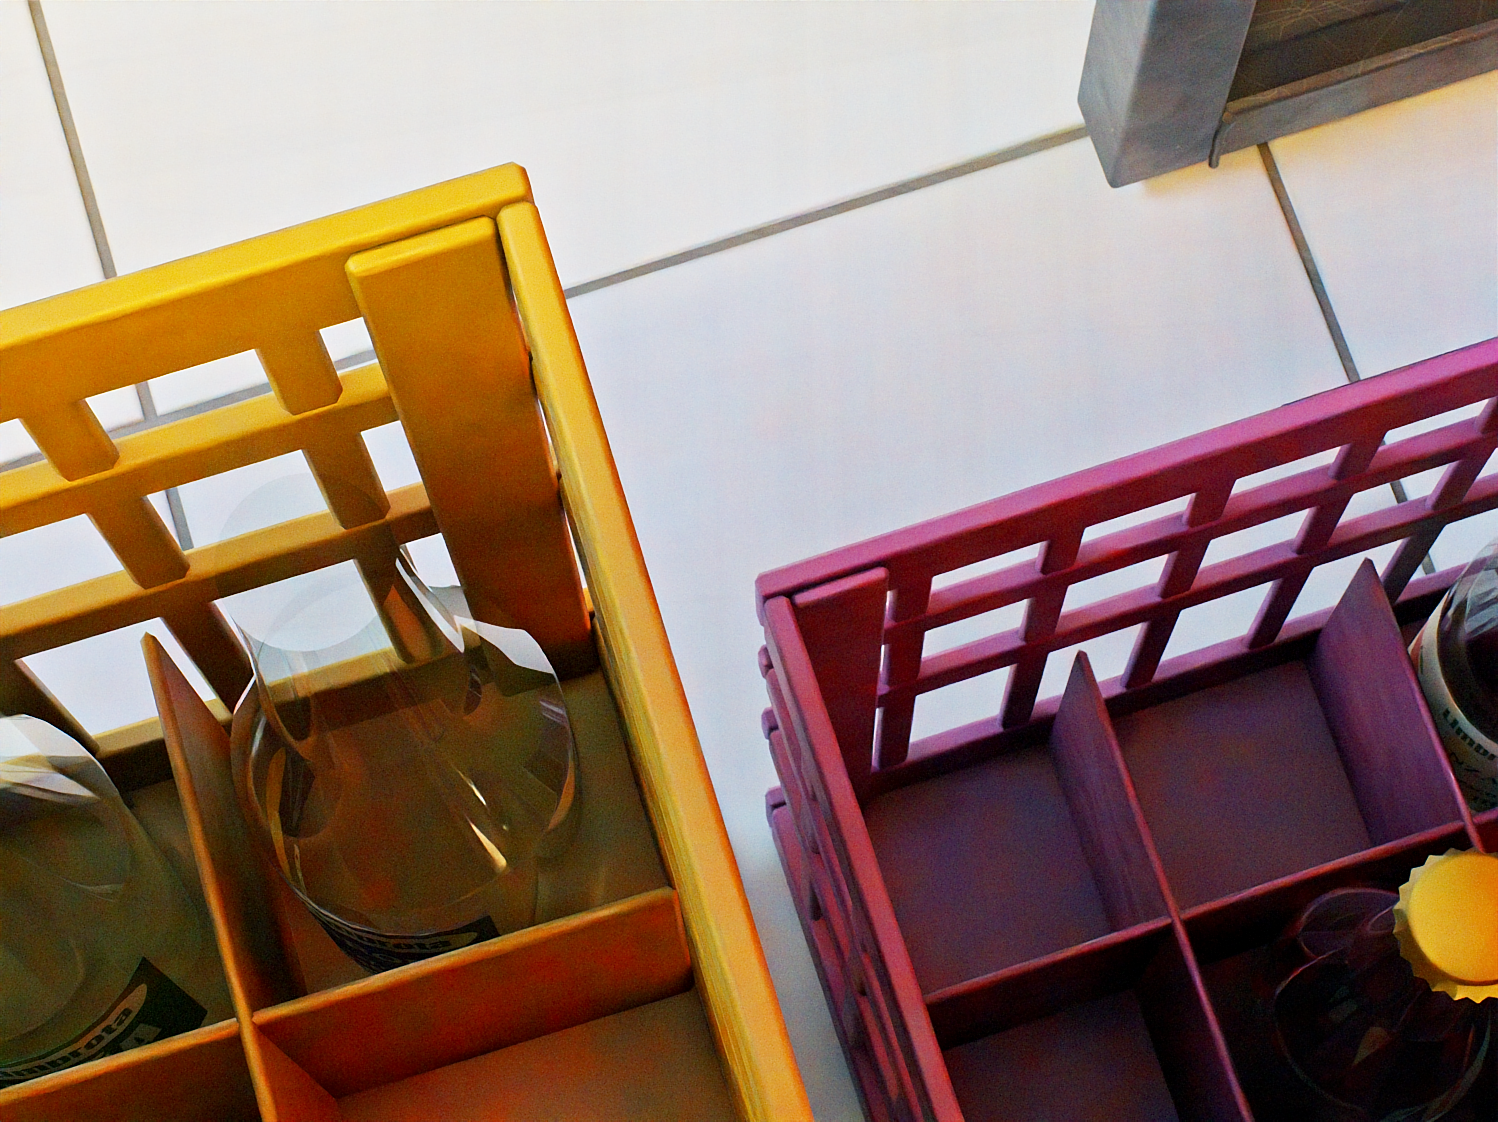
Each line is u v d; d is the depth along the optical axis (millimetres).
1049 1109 908
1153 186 989
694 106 1000
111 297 453
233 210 996
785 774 811
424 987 578
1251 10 879
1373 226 984
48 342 454
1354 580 855
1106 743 832
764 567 959
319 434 519
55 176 1000
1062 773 922
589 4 1011
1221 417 968
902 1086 729
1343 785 931
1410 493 961
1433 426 966
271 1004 599
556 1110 663
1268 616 879
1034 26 1004
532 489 564
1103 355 974
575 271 987
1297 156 990
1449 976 686
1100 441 967
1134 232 985
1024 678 856
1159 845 927
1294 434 709
